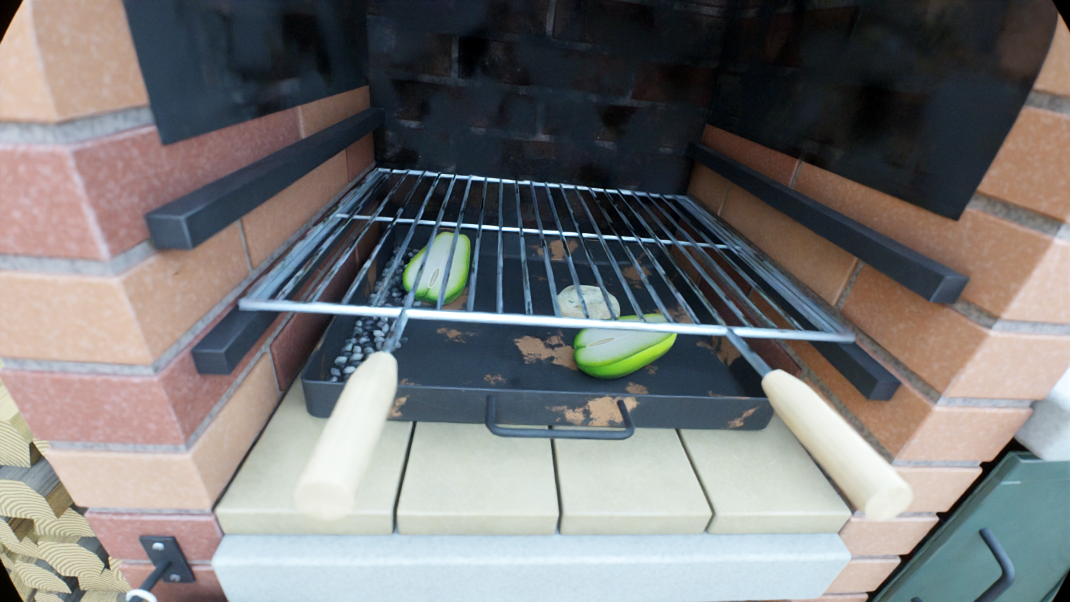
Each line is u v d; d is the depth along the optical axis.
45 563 0.702
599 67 0.640
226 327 0.303
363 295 0.551
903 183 0.351
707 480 0.386
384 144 0.672
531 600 0.367
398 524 0.336
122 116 0.222
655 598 0.380
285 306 0.320
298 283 0.389
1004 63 0.279
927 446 0.334
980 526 0.392
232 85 0.303
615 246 0.743
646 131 0.690
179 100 0.254
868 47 0.387
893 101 0.362
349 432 0.201
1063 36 0.240
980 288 0.288
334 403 0.386
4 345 0.234
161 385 0.257
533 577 0.349
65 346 0.237
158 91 0.237
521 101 0.655
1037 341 0.287
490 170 0.703
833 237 0.392
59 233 0.207
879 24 0.377
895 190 0.353
